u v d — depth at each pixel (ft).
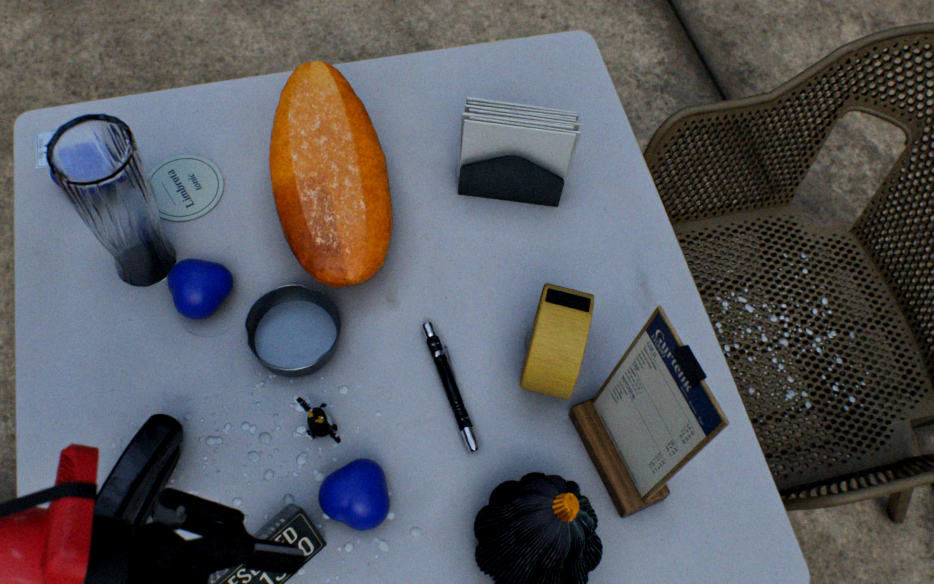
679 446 2.538
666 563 2.820
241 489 2.861
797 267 4.503
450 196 3.430
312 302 3.169
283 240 3.301
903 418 4.161
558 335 2.784
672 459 2.593
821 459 4.023
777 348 4.424
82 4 7.060
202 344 3.089
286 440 2.945
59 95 6.621
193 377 3.031
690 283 3.305
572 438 2.999
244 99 3.600
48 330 3.083
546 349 2.788
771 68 7.116
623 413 2.794
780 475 3.977
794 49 7.229
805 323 4.358
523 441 2.986
